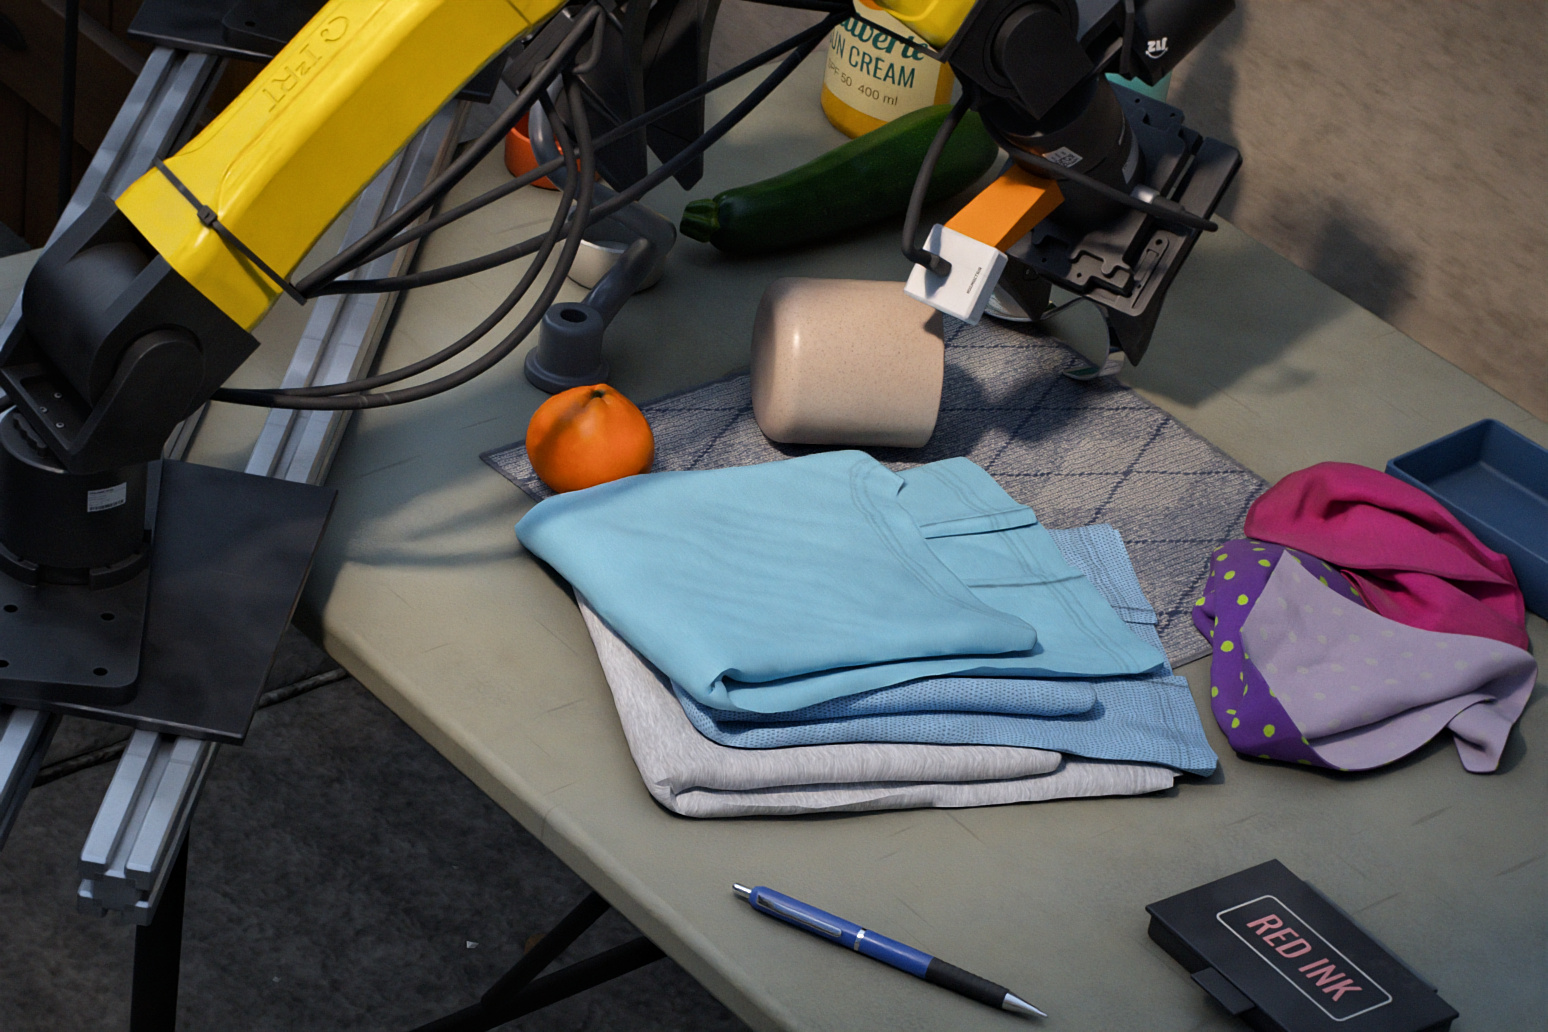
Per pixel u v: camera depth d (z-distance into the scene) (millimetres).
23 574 1697
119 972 2723
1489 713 1827
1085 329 2094
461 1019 2405
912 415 1926
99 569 1700
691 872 1676
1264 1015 1631
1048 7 1803
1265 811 1766
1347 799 1782
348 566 1826
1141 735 1776
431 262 2060
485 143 1660
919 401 1921
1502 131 2102
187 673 1680
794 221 2095
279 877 2830
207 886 2809
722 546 1818
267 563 1754
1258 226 2257
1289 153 2223
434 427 1932
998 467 1968
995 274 1876
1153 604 1888
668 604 1758
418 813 2911
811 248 2125
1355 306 2153
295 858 2848
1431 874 1744
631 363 2005
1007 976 1648
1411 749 1806
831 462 1905
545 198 2131
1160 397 2047
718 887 1670
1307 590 1861
